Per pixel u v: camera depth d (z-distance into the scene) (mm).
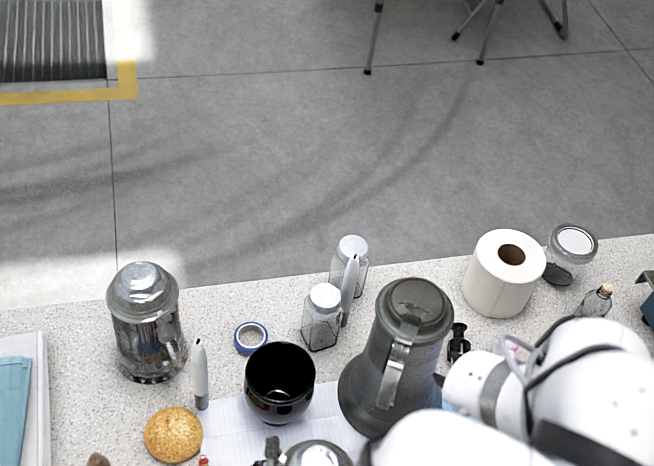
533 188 2619
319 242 2357
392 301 830
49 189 2394
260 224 2383
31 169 2443
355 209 2468
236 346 1035
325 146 2659
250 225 2376
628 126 2902
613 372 461
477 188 2592
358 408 969
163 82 2804
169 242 2298
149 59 2887
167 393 987
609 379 458
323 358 1045
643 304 1138
